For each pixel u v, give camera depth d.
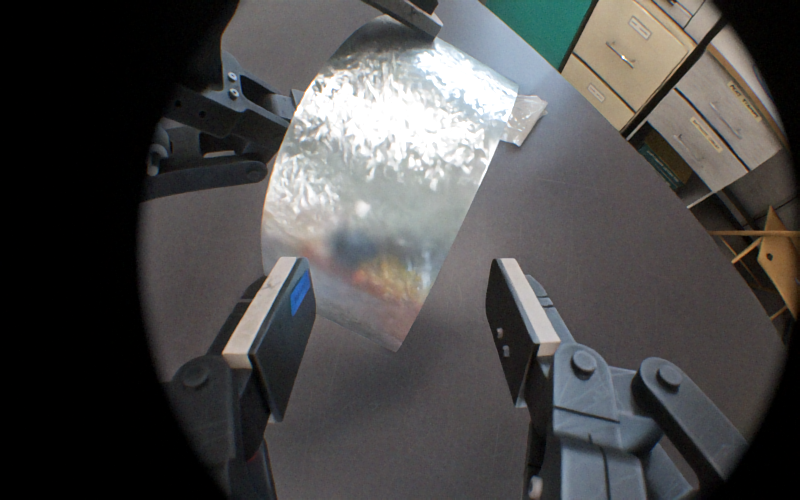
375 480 0.387
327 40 0.609
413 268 0.096
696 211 1.632
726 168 1.041
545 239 0.554
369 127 0.088
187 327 0.394
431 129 0.092
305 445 0.383
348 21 0.638
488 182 0.569
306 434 0.388
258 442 0.053
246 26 0.587
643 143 1.495
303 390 0.405
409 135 0.090
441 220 0.092
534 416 0.066
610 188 0.622
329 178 0.088
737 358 0.557
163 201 0.439
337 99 0.087
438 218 0.092
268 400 0.058
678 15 0.902
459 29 0.691
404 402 0.427
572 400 0.052
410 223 0.092
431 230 0.093
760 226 1.525
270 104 0.106
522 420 0.448
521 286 0.082
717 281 0.606
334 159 0.087
